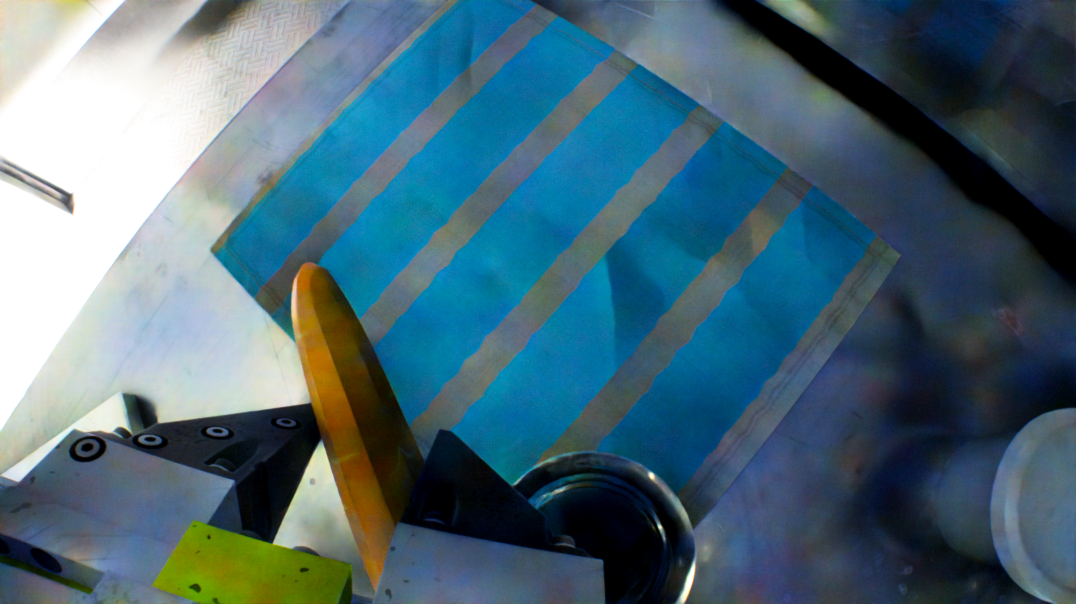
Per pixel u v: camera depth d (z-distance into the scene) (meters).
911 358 0.260
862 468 0.252
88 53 1.269
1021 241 0.264
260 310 0.309
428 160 0.314
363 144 0.322
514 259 0.295
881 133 0.288
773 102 0.300
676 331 0.277
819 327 0.269
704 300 0.279
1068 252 0.259
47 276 1.439
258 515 0.123
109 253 1.417
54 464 0.092
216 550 0.078
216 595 0.072
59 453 0.095
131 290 0.325
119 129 1.508
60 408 0.314
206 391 0.302
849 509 0.249
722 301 0.278
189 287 0.319
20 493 0.083
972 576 0.231
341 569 0.083
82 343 0.322
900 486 0.247
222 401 0.299
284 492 0.140
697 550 0.254
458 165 0.311
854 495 0.250
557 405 0.276
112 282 0.329
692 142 0.299
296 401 0.294
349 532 0.275
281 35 1.505
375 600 0.091
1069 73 0.187
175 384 0.306
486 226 0.301
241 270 0.314
